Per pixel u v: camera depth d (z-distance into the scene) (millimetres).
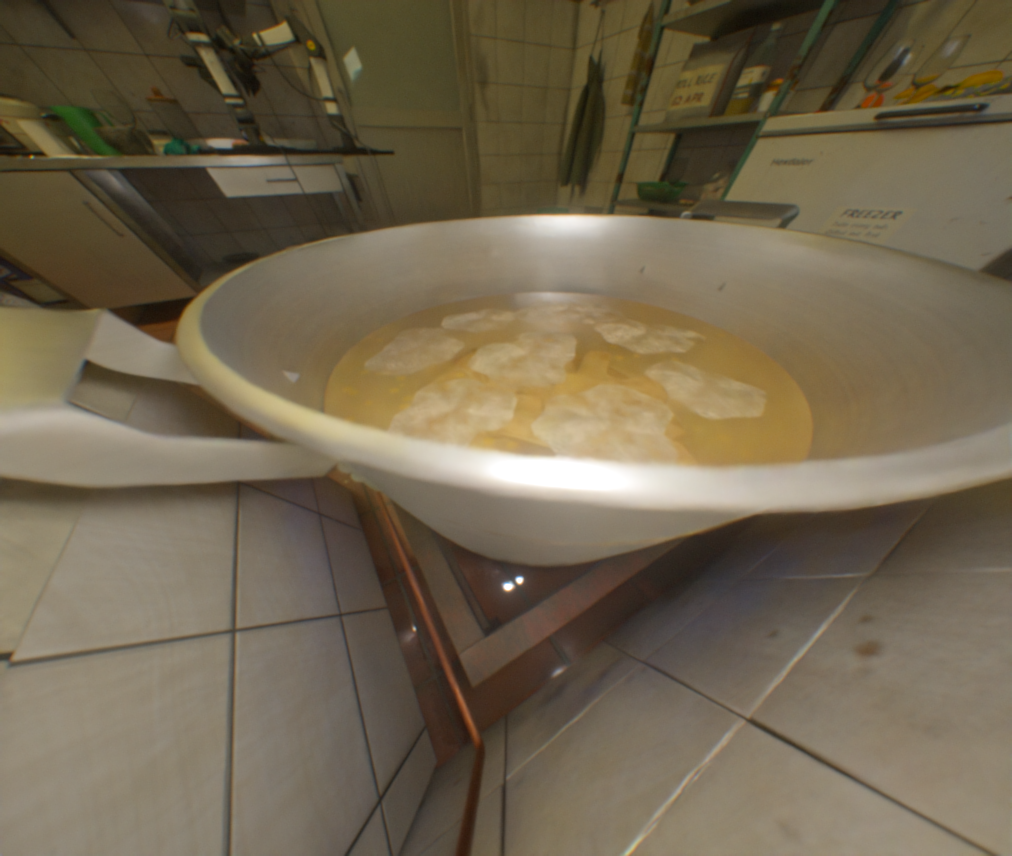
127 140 1170
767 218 260
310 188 1420
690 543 619
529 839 202
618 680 339
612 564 337
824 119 914
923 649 171
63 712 137
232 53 1232
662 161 1799
